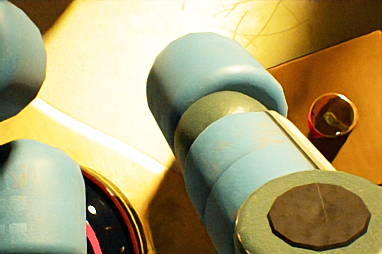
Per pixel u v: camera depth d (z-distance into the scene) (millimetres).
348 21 401
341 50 359
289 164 89
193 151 101
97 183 381
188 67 117
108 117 451
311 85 364
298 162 89
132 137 446
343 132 286
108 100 450
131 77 445
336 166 361
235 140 96
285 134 97
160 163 440
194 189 99
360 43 356
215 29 426
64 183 130
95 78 453
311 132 365
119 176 448
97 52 452
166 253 440
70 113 459
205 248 431
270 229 77
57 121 461
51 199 126
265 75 116
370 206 78
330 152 362
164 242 440
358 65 357
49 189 127
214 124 101
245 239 76
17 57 105
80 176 137
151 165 441
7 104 111
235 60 116
